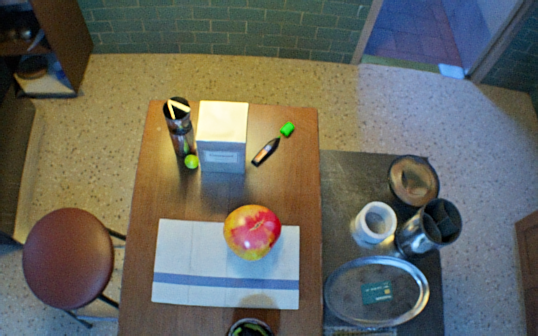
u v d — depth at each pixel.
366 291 0.963
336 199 1.065
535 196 2.152
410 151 2.198
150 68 2.298
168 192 0.846
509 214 2.084
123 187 1.975
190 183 0.858
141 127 2.126
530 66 2.232
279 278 0.786
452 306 1.841
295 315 0.760
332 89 2.329
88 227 1.115
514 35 1.996
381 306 0.950
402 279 0.983
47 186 1.937
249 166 0.886
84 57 2.109
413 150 2.202
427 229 0.908
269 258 0.802
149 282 0.763
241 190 0.861
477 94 2.439
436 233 0.877
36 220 1.854
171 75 2.285
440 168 2.169
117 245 1.585
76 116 2.127
